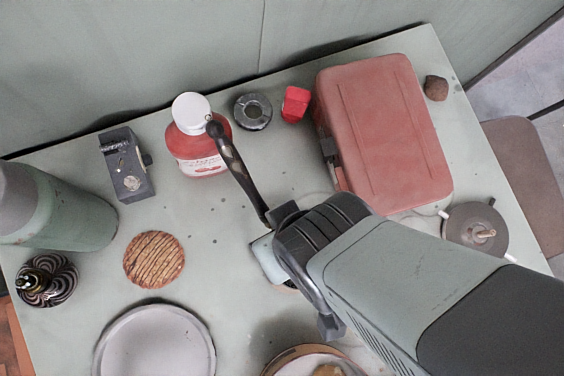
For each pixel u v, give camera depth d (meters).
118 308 0.543
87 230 0.454
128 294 0.548
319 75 0.551
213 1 0.433
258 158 0.605
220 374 0.546
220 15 0.462
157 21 0.428
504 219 0.641
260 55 0.585
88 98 0.518
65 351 0.526
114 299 0.545
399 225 0.223
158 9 0.411
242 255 0.577
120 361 0.527
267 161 0.606
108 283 0.547
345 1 0.542
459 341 0.133
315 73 0.641
